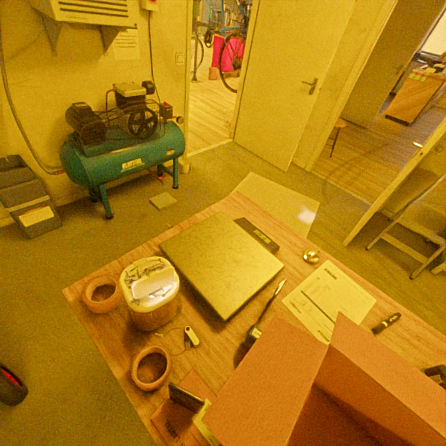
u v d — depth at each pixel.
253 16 2.472
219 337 0.656
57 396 1.181
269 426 0.396
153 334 0.633
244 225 0.925
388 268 2.149
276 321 0.555
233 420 0.408
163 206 2.181
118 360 0.580
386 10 1.997
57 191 1.944
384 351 0.539
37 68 1.434
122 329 0.630
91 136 1.559
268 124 2.871
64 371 1.251
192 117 3.748
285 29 2.282
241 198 1.103
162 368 0.583
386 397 0.460
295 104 2.537
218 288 0.710
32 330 1.358
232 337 0.661
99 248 1.800
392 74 4.123
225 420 0.409
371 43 2.152
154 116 1.765
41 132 1.629
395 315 0.781
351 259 2.152
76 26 1.453
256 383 0.451
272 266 0.800
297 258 0.903
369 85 4.399
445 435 0.420
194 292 0.737
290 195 2.672
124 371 0.567
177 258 0.760
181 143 2.103
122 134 1.773
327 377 0.558
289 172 3.048
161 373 0.576
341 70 2.390
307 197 2.700
